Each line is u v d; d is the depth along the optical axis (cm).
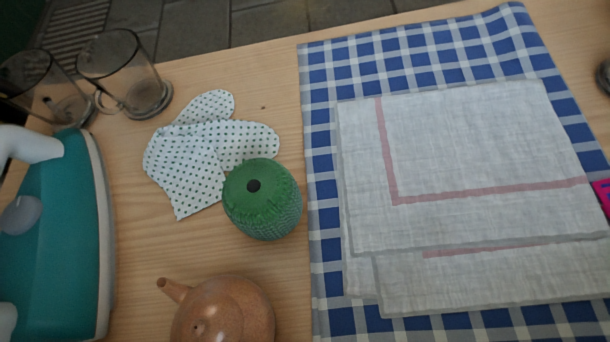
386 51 45.0
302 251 35.0
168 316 34.4
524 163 34.4
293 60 47.7
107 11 222.8
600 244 30.0
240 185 31.5
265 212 30.0
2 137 32.3
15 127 34.2
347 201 36.0
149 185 42.3
